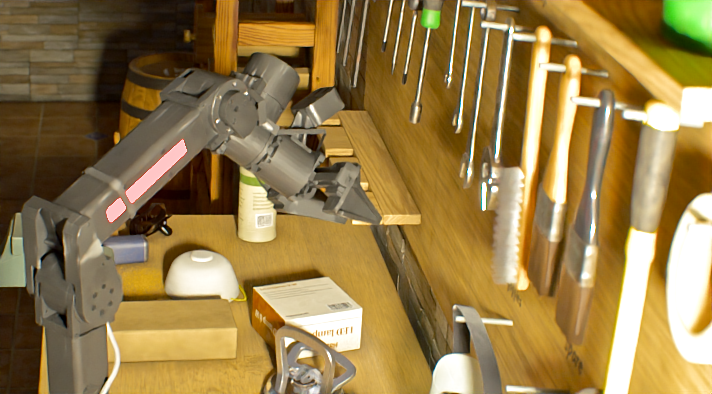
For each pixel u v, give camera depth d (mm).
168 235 2620
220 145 1657
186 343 2180
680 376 1177
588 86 1413
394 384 2159
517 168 1663
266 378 2156
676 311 1045
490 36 1777
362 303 2409
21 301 4395
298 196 1713
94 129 5876
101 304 1502
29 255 1510
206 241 2611
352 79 2391
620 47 938
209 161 3462
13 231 2299
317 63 3065
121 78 6184
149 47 6158
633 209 1152
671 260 1063
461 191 1927
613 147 1343
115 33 6115
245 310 2362
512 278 1527
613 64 1341
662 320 1219
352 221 2161
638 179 1140
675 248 1058
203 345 2187
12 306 4359
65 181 5331
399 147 2333
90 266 1475
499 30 1736
